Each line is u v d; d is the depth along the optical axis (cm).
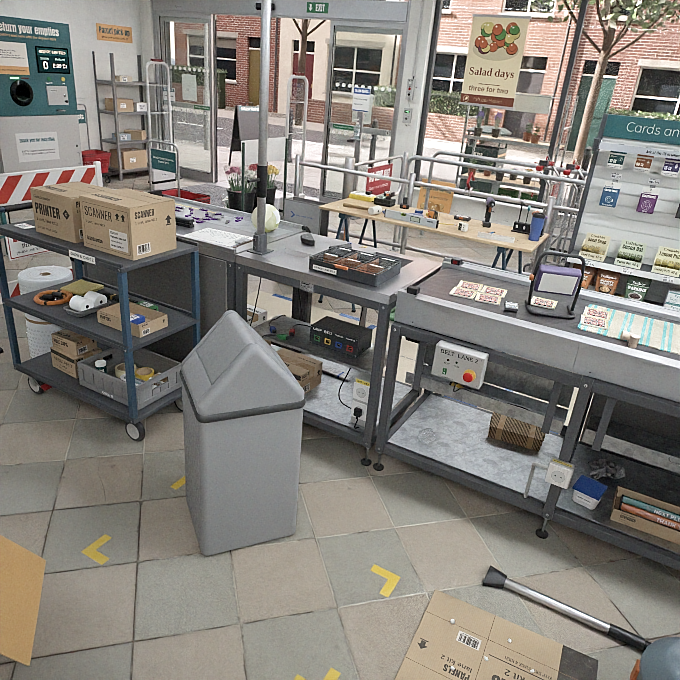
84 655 177.9
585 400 212.0
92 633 184.8
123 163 822.3
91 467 257.6
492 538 237.9
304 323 303.2
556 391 220.5
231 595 202.2
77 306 272.8
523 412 230.6
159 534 225.1
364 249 296.3
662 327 228.9
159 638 185.2
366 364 266.6
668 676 141.4
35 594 161.0
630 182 370.2
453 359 226.9
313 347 278.2
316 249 289.3
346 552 224.5
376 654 186.3
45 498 237.8
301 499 249.8
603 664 189.6
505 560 227.5
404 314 241.3
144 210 239.8
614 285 375.3
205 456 196.5
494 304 237.8
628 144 362.8
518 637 195.3
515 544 235.8
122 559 212.6
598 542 240.8
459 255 615.4
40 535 219.8
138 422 272.3
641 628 203.6
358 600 204.6
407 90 661.6
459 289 249.2
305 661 182.1
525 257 629.3
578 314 235.6
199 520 212.2
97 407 273.7
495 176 727.4
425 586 212.7
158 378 275.5
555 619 204.2
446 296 242.2
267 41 239.1
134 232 238.5
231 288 279.5
